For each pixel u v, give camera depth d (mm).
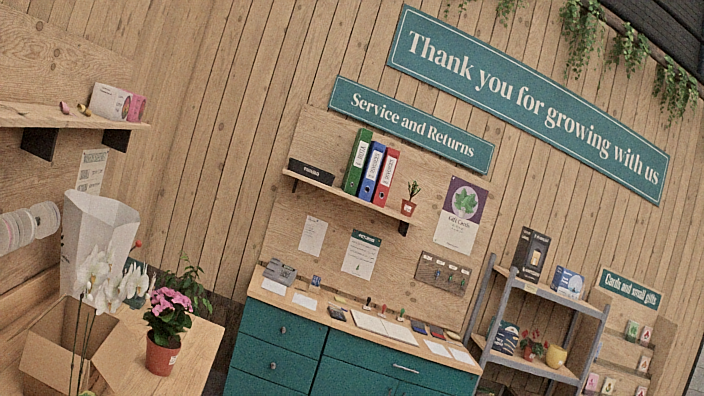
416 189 3301
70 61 1443
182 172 3329
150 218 3250
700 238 3753
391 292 3499
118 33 1822
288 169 3097
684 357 3864
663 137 3617
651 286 3735
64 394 1119
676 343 3833
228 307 3432
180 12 2565
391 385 2967
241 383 2888
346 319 2964
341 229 3427
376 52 3357
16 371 1174
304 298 3088
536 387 3708
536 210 3563
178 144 3302
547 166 3539
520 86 3450
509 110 3459
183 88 3169
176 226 3352
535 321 3649
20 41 1091
